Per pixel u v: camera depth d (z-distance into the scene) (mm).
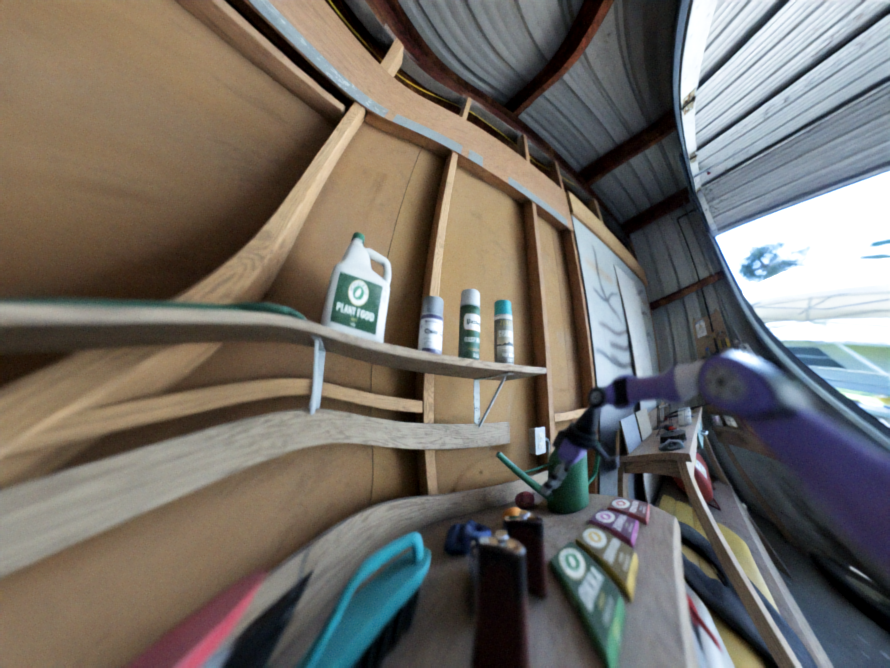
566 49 1612
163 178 490
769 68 1416
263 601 361
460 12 1488
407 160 1020
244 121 599
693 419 1399
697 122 1568
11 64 483
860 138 1753
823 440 162
